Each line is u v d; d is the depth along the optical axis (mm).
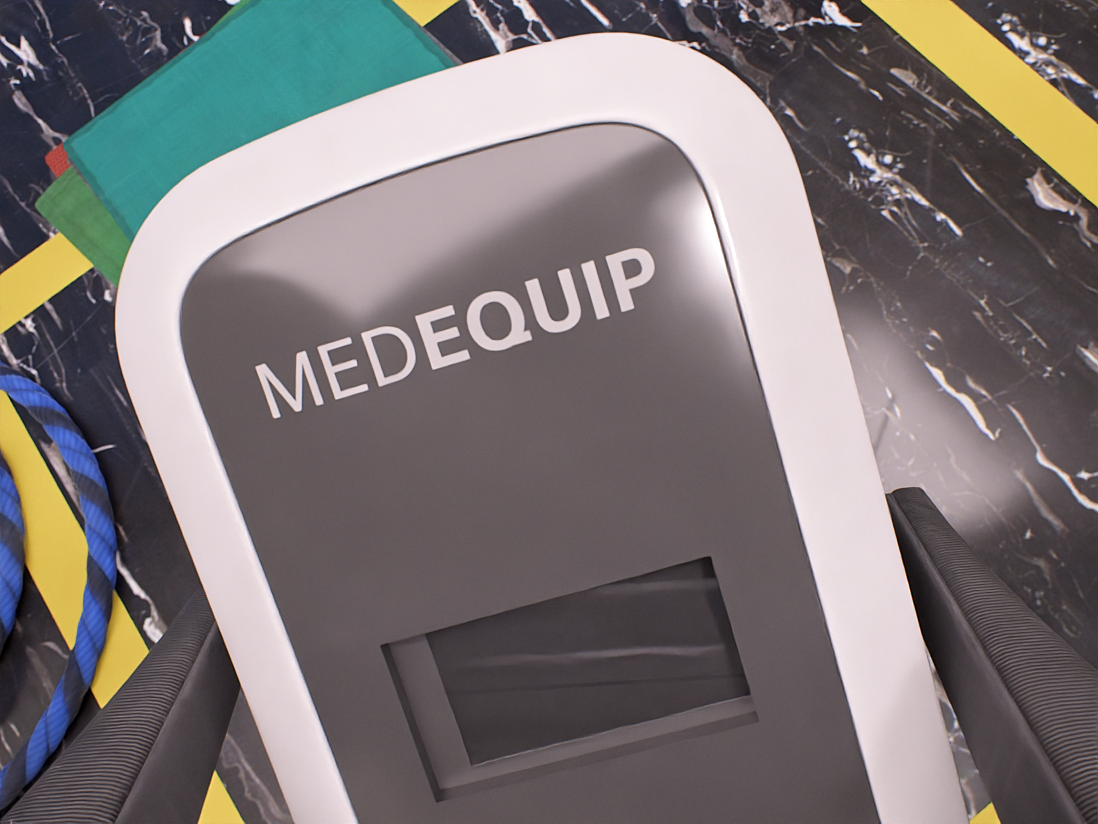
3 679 354
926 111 368
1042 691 72
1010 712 71
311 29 416
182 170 404
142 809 73
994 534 319
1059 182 352
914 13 380
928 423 333
